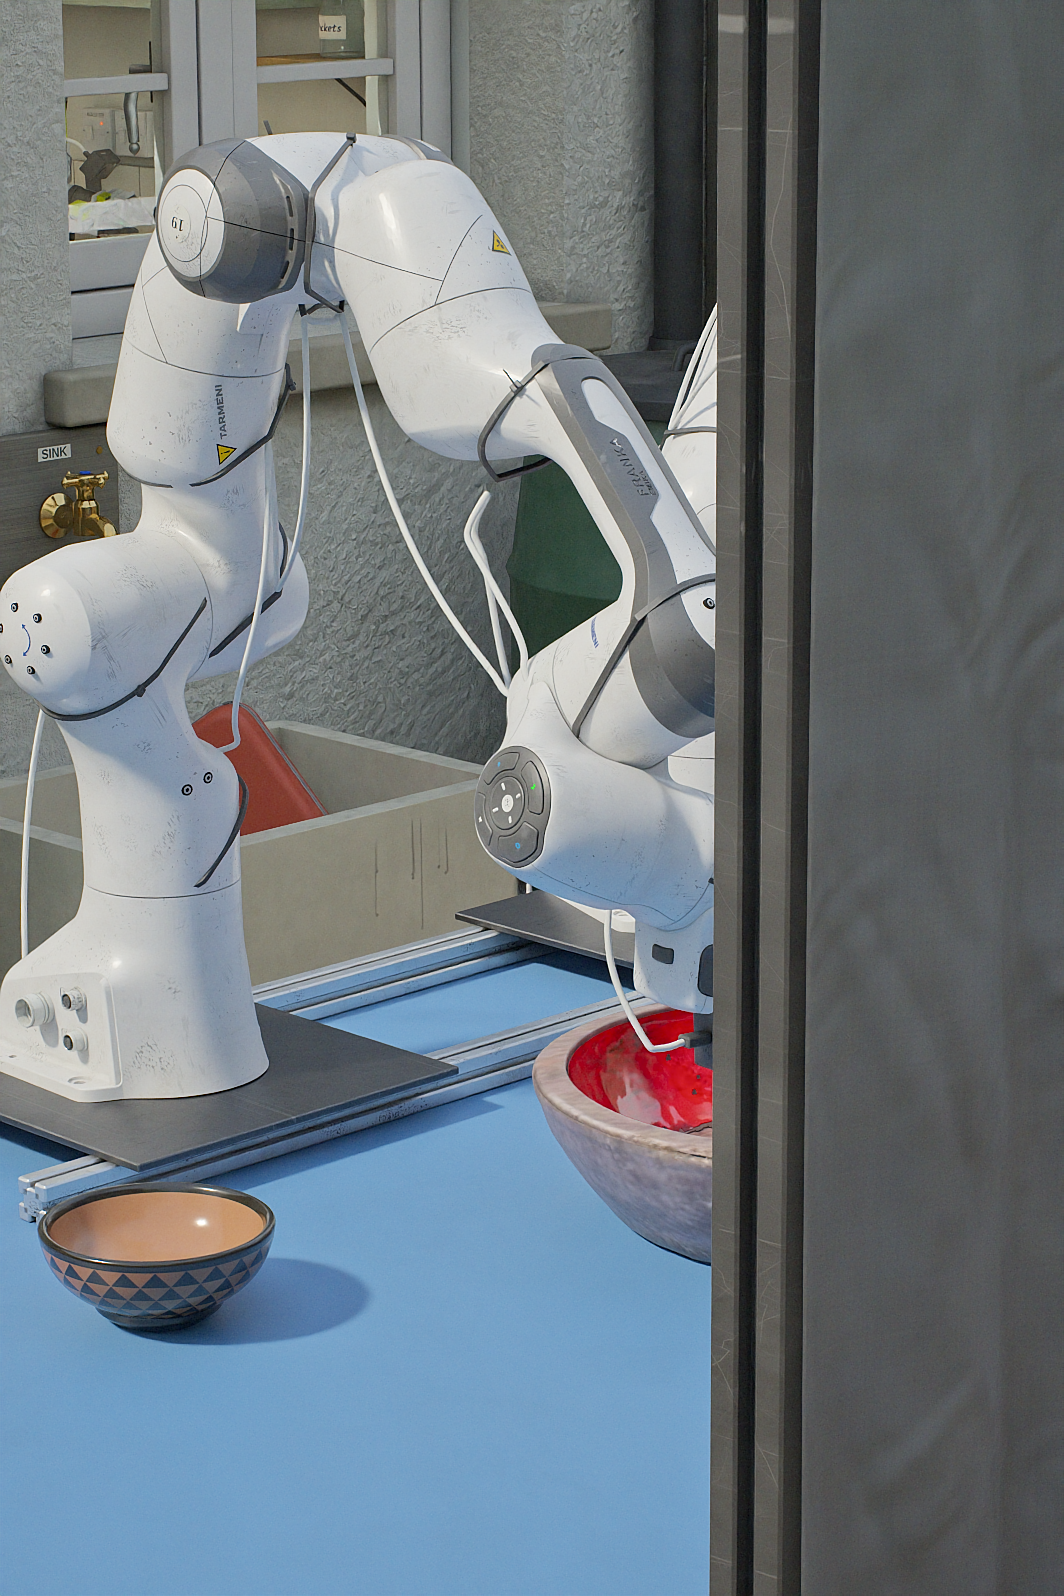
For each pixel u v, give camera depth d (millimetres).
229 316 2587
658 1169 2467
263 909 4518
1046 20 1514
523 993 3103
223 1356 2379
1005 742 1569
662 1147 2460
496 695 5451
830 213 1447
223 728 4800
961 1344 1603
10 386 4760
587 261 5435
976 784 1548
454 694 5392
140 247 5155
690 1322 2429
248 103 5245
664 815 2343
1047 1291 1655
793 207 1449
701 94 5429
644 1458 2229
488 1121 2802
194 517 2695
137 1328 2410
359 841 4609
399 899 4672
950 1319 1596
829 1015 1533
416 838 4676
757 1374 1570
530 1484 2196
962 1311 1600
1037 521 1567
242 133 5246
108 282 5127
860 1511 1600
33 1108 2721
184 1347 2394
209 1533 2135
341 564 5200
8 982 2815
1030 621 1576
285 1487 2193
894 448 1489
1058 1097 1634
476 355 2396
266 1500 2177
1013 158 1510
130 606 2638
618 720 2344
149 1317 2395
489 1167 2707
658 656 2303
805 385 1469
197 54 5173
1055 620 1582
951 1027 1563
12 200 4715
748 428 1488
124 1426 2277
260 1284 2495
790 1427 1570
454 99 5499
